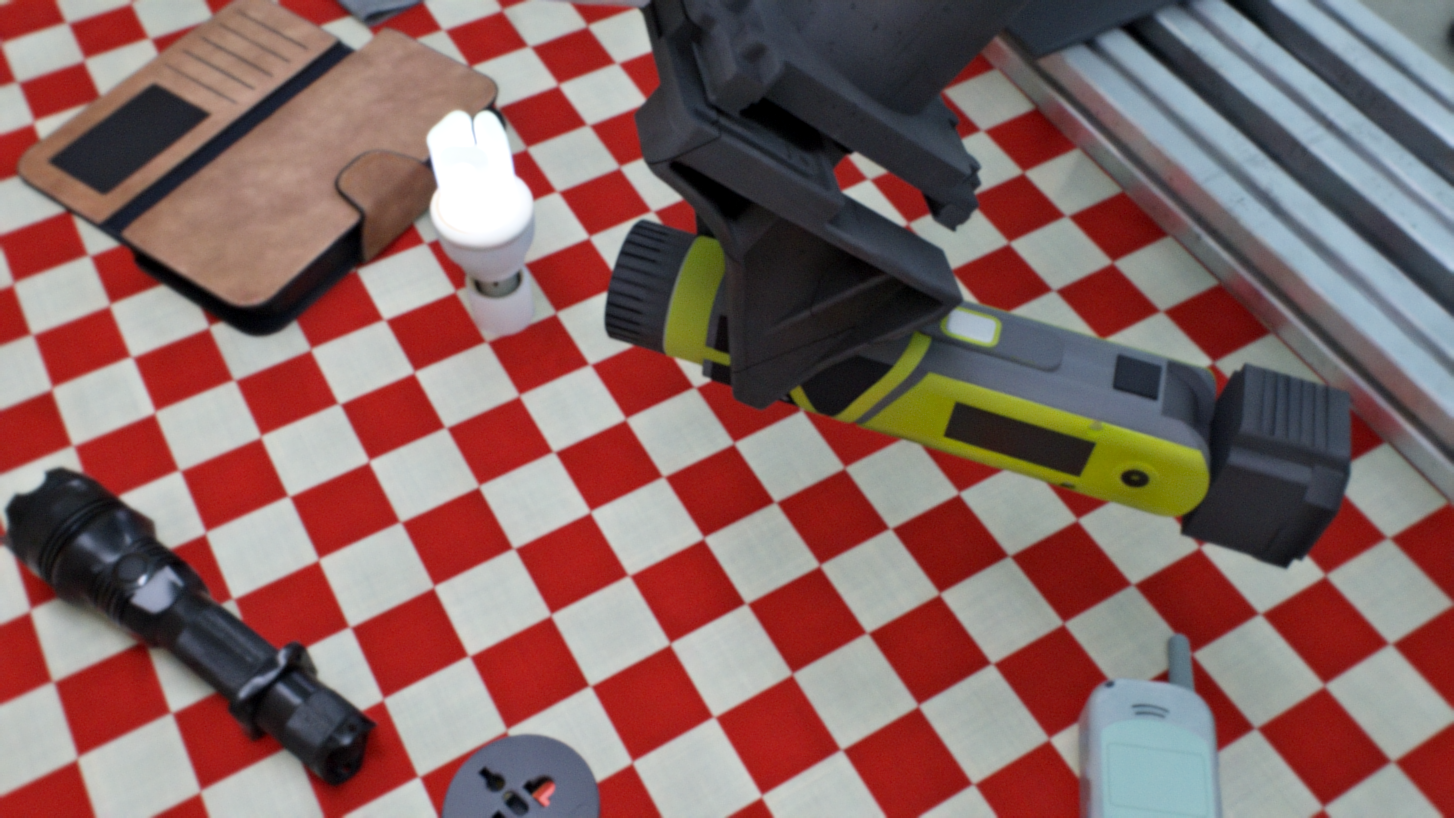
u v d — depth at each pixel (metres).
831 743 0.527
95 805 0.510
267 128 0.685
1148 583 0.569
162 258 0.634
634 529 0.581
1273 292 0.641
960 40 0.325
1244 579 0.571
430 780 0.517
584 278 0.663
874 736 0.529
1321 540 0.583
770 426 0.613
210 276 0.628
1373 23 0.717
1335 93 0.686
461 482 0.594
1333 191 0.662
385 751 0.523
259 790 0.514
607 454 0.603
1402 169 0.655
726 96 0.305
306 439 0.606
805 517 0.586
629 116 0.730
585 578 0.567
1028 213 0.692
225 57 0.745
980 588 0.567
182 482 0.593
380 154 0.663
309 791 0.514
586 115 0.730
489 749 0.432
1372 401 0.610
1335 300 0.607
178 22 0.769
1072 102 0.716
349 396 0.620
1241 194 0.644
